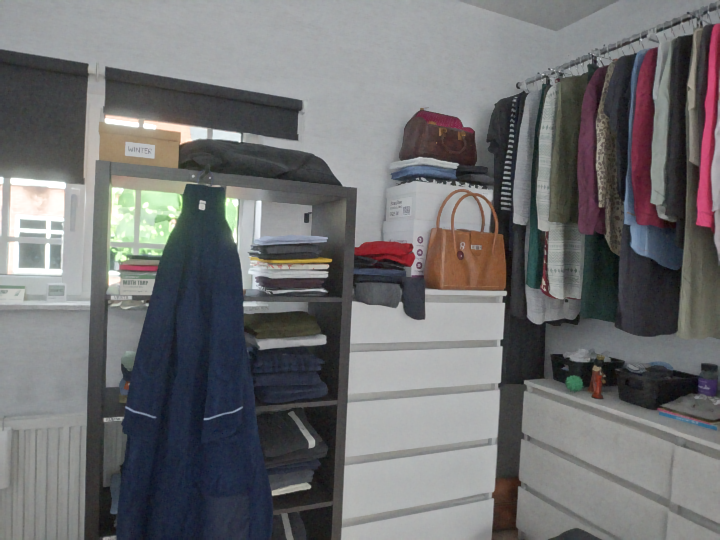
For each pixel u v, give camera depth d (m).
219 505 1.452
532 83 2.651
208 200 1.425
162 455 1.406
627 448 1.795
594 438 1.924
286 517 1.852
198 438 1.454
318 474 1.888
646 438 1.731
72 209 1.829
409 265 2.001
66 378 1.819
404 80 2.339
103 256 1.434
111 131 1.463
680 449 1.614
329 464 1.794
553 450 2.152
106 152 1.463
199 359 1.446
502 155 2.321
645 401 1.880
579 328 2.511
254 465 1.499
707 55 1.529
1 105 1.689
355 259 1.943
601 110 1.831
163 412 1.429
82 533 1.766
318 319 1.942
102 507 1.627
